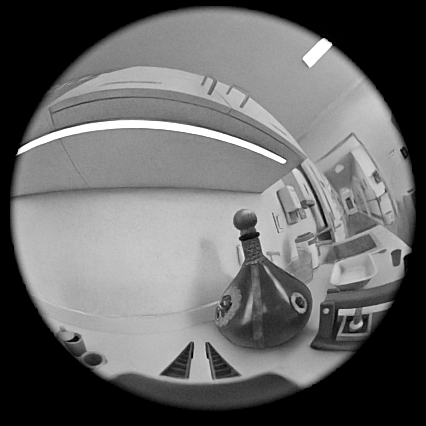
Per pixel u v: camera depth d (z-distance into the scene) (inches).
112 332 4.81
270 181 19.93
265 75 27.00
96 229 9.65
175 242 13.60
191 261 13.42
